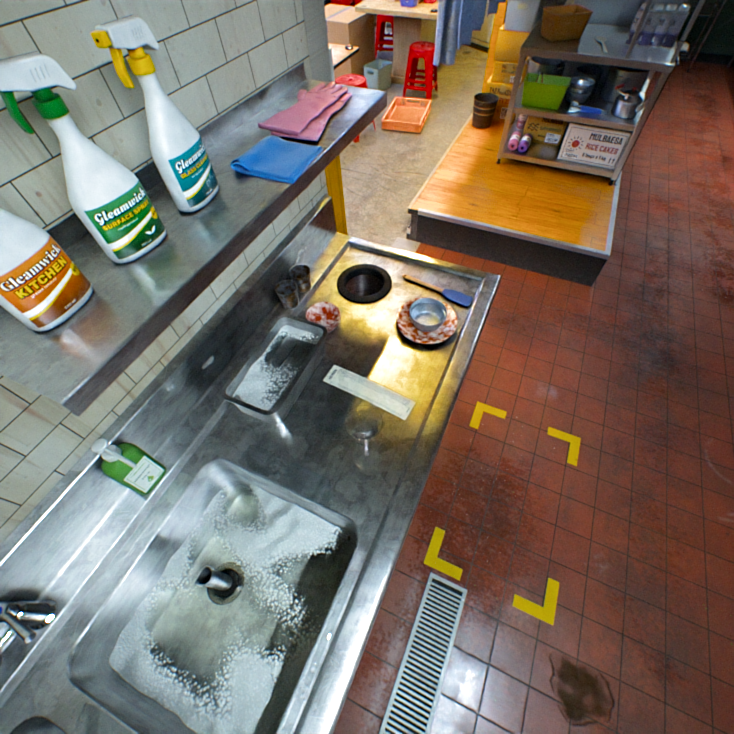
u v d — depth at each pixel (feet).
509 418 6.583
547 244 8.073
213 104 2.785
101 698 2.435
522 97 8.692
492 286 4.363
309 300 4.385
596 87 8.992
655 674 4.577
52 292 1.753
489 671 4.626
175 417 3.336
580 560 5.297
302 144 2.820
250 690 2.720
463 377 3.669
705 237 9.315
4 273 1.571
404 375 3.758
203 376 3.502
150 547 2.952
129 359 1.825
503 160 9.976
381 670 4.654
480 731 4.323
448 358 3.867
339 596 2.688
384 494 3.092
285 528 3.349
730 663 4.621
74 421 2.587
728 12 14.735
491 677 4.593
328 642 2.538
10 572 2.417
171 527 3.109
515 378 7.054
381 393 3.637
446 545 5.444
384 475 3.182
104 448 2.568
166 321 1.955
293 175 2.567
